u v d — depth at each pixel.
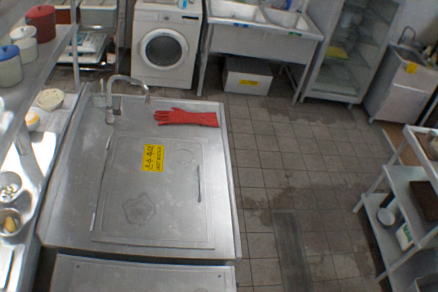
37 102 1.485
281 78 3.793
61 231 1.089
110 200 1.217
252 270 1.994
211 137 1.594
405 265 1.904
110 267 0.941
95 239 1.082
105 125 1.535
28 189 1.186
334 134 3.179
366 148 3.108
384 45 2.924
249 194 2.460
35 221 1.011
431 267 1.899
